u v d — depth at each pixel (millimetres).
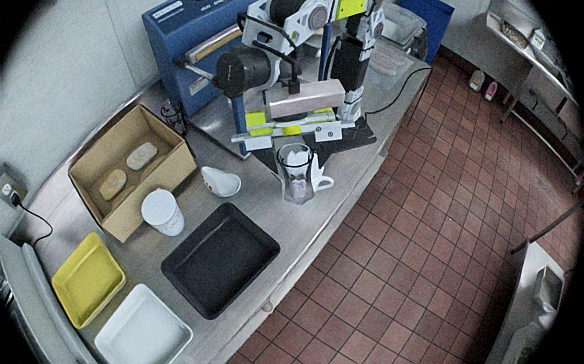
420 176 1823
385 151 1569
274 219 692
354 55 558
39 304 444
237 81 346
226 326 556
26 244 556
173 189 706
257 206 709
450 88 2368
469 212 1675
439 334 1267
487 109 2258
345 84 628
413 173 1835
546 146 2067
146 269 614
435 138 2008
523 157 1957
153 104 868
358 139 809
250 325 1134
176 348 516
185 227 676
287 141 814
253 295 596
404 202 1721
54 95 532
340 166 773
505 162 1914
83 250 601
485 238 1568
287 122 430
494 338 1184
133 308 552
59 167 648
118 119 771
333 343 1291
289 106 314
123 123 720
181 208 703
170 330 538
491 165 1891
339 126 439
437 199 1731
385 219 1661
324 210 705
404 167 1859
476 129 2093
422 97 2255
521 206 1687
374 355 1241
